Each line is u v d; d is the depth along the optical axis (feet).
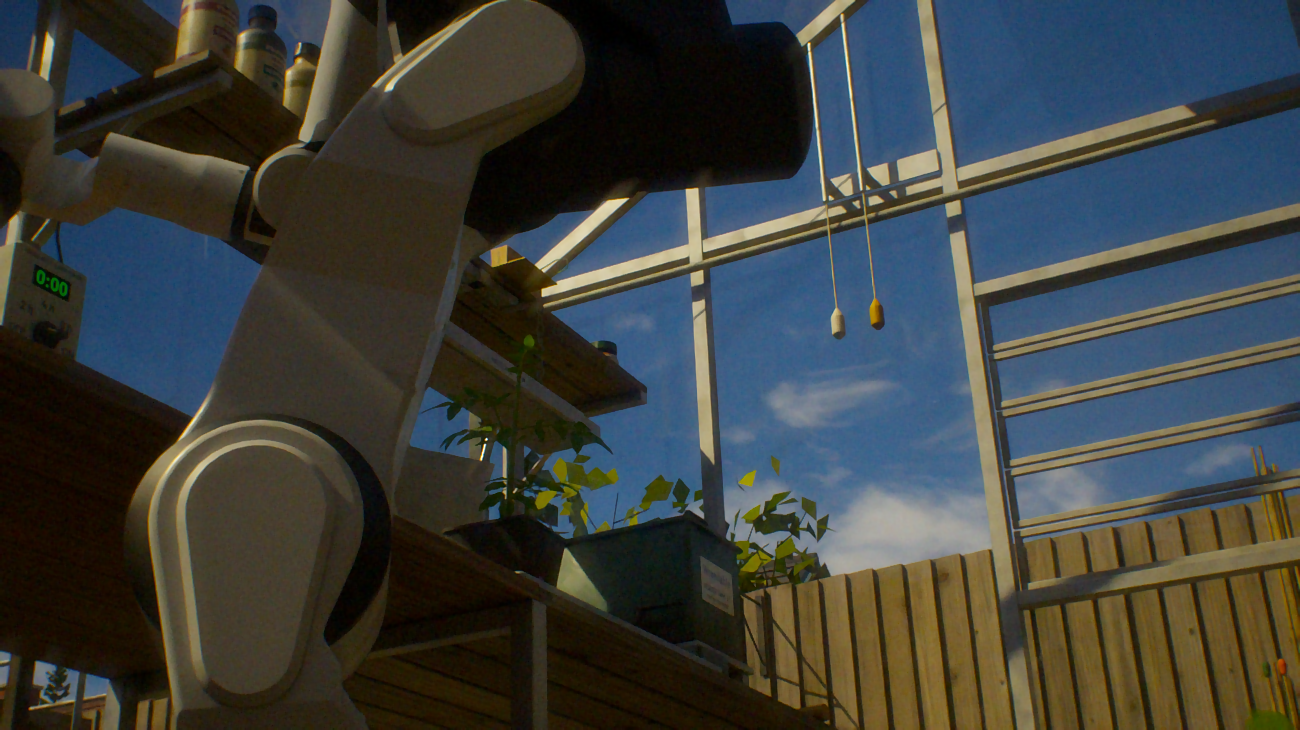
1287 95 8.038
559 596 5.370
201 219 4.546
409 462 6.463
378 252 3.018
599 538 7.958
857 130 8.930
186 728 2.482
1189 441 7.618
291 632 2.537
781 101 3.420
